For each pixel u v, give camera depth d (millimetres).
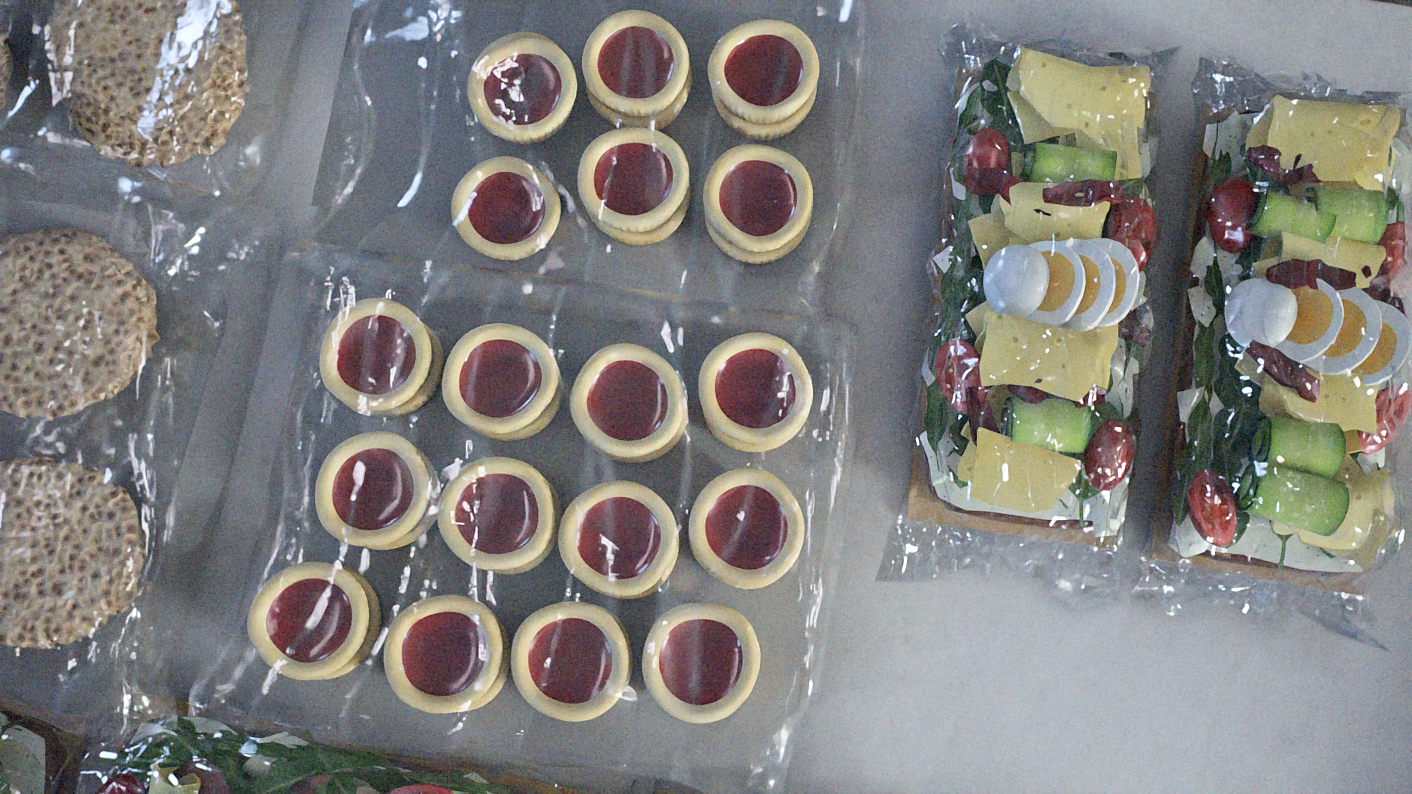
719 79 577
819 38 619
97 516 546
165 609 569
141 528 576
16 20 623
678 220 585
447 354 590
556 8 623
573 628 537
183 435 584
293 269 599
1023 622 566
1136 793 552
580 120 612
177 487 579
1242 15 620
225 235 602
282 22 622
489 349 560
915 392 586
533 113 582
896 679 561
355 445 547
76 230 591
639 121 593
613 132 574
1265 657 562
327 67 618
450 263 599
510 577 571
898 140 609
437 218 603
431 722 559
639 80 585
